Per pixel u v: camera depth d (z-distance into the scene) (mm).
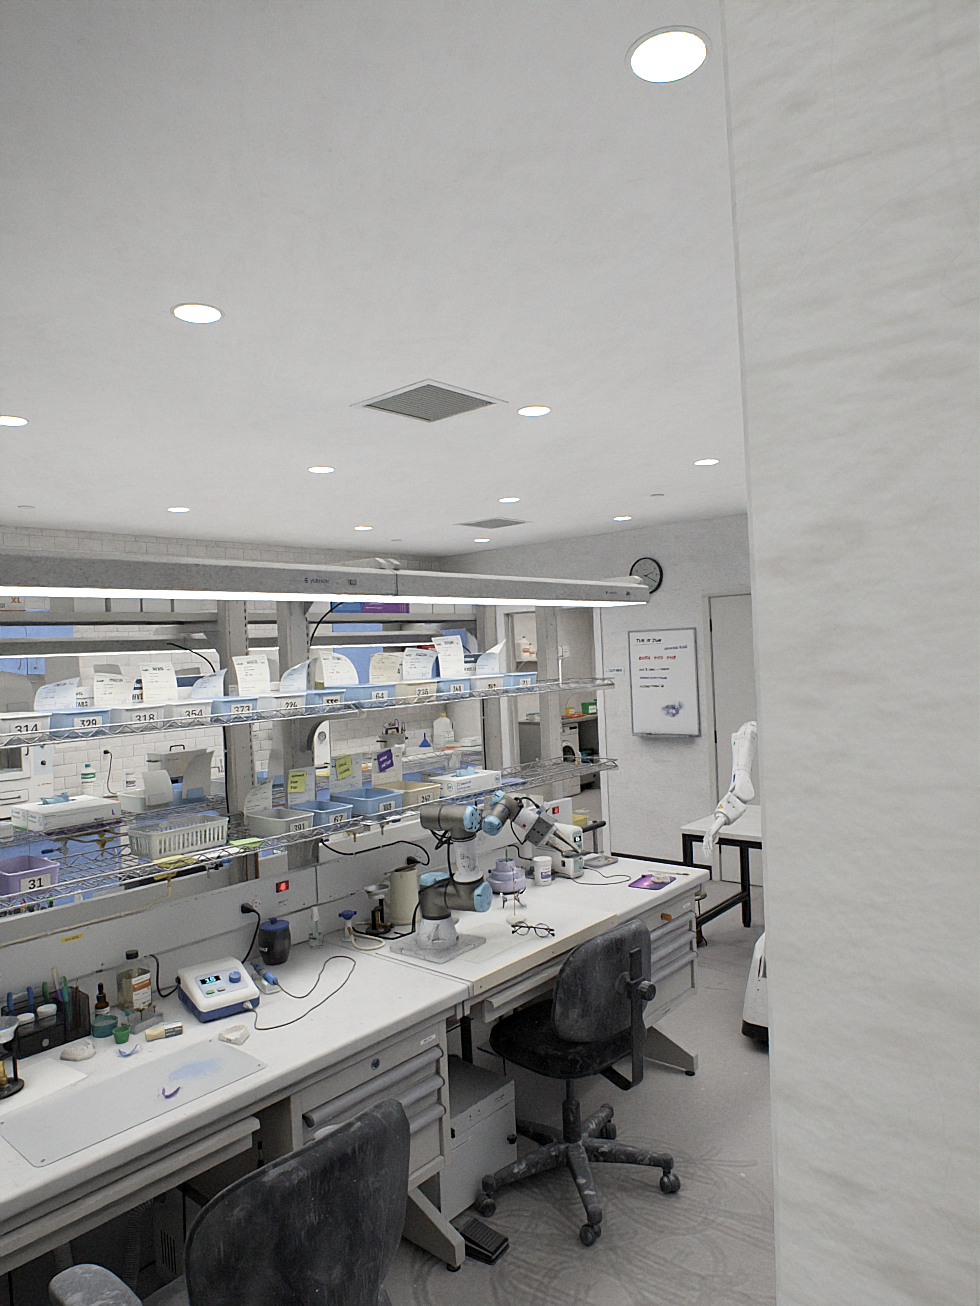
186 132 1407
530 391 2952
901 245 114
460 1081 2808
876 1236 120
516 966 2460
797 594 125
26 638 2816
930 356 113
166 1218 2318
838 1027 123
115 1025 2077
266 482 4266
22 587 1704
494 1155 2721
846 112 119
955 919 112
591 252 1920
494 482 4531
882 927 119
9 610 2589
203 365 2539
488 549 7517
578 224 1788
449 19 1179
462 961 2477
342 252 1867
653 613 6508
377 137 1450
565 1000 2481
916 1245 116
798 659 126
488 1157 2699
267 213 1684
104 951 2219
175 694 2340
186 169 1515
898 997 117
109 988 2236
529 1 1151
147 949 2308
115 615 2734
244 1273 1240
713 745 6199
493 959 2483
